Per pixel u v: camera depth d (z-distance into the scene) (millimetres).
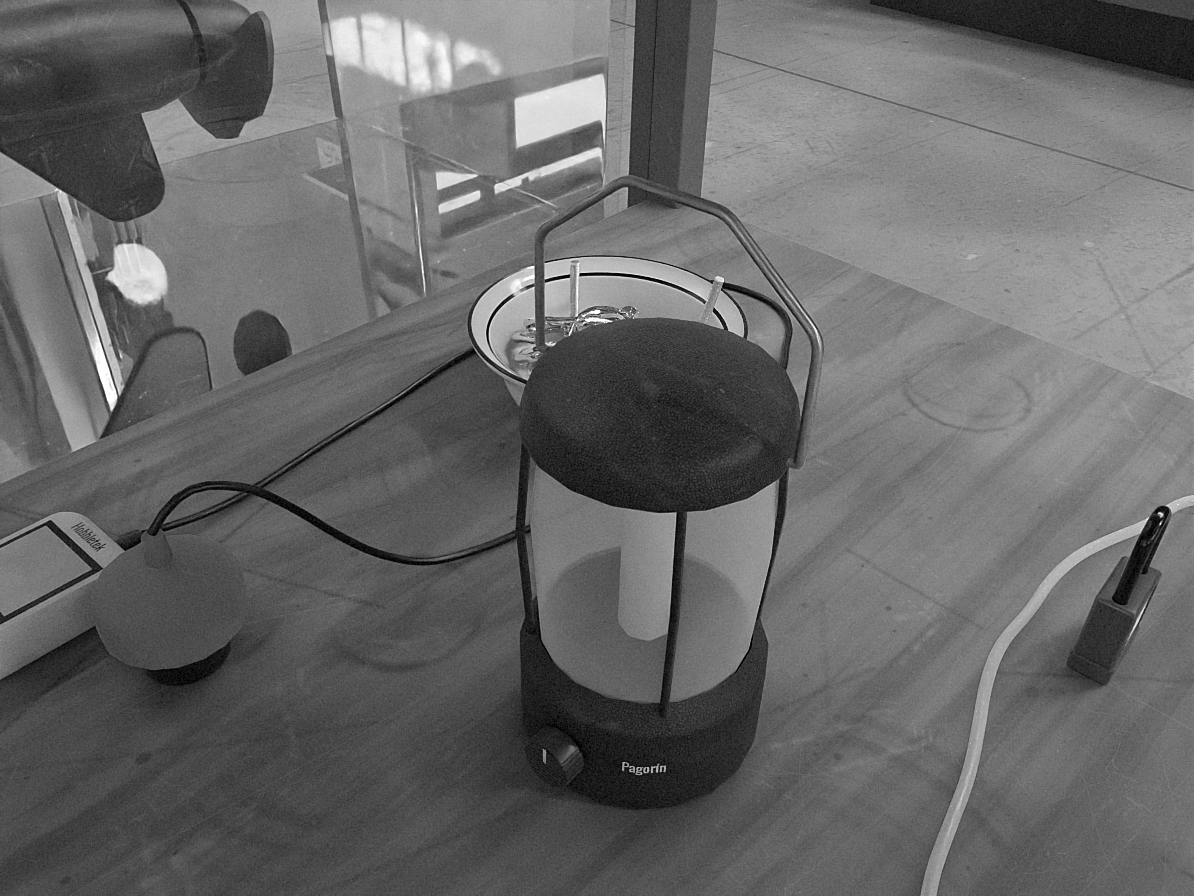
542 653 457
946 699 518
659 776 451
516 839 454
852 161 1460
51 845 447
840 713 510
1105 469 664
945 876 444
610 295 767
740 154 1472
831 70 1764
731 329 705
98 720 499
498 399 712
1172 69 1770
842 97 1661
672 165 933
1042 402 722
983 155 1486
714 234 914
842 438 685
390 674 524
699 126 924
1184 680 530
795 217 1316
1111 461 671
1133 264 1234
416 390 719
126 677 519
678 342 399
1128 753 495
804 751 492
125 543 573
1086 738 501
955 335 789
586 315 685
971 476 656
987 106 1642
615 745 441
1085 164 1467
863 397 722
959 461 668
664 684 420
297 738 493
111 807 462
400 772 479
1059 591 578
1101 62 1824
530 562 589
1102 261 1238
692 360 390
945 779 482
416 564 569
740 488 370
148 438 671
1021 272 1213
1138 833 462
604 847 452
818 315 808
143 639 477
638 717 435
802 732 501
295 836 453
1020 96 1680
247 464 652
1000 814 468
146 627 476
